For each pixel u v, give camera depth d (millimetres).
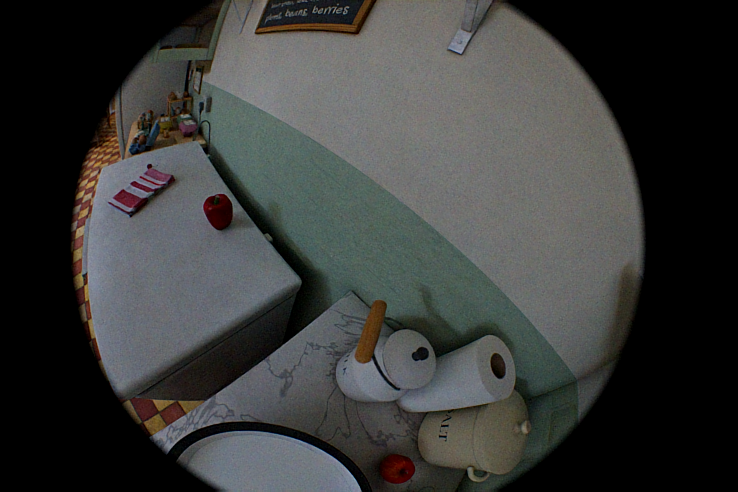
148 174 435
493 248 266
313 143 398
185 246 385
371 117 301
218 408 205
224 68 510
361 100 295
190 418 165
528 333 260
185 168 557
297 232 559
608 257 138
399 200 336
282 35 307
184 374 272
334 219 448
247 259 449
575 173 149
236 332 379
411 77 231
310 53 299
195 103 846
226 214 431
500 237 253
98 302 170
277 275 457
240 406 227
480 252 282
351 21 214
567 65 85
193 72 773
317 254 539
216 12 333
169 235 377
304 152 424
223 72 523
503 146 203
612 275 135
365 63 256
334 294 566
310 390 300
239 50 417
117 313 195
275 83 390
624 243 112
